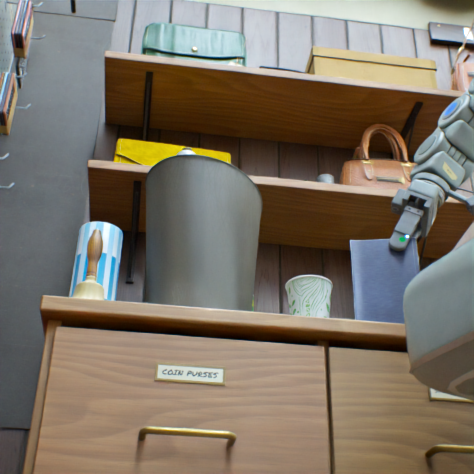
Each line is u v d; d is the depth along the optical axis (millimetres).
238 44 1870
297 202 1622
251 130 1893
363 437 1090
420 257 1687
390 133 1830
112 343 1112
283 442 1070
